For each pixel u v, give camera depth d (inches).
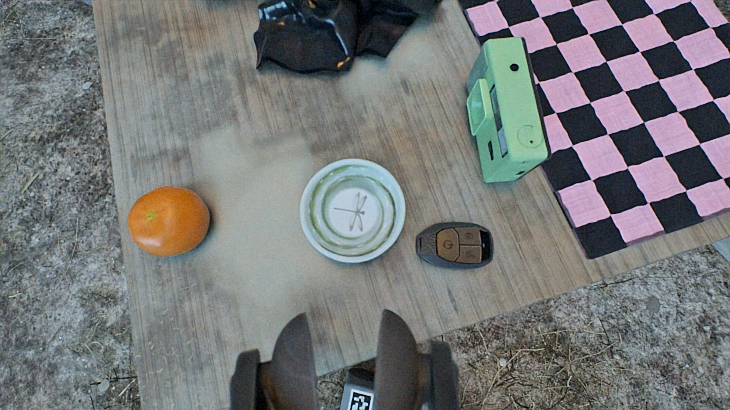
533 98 9.93
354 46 12.91
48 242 43.33
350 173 11.73
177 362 10.88
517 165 10.01
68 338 40.10
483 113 10.83
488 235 11.03
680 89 12.48
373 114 12.87
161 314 11.30
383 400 3.36
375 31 12.98
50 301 41.35
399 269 11.32
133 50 14.17
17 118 48.39
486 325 38.35
